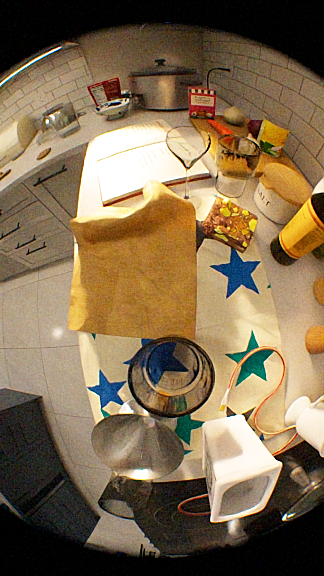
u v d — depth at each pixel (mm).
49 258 1198
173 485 194
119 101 417
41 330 1257
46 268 1381
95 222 255
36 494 398
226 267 280
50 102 443
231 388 236
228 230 254
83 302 286
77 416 1070
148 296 279
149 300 278
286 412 209
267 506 121
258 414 218
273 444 194
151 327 268
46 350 1216
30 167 448
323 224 138
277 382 227
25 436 729
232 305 266
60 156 444
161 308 275
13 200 572
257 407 222
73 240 1061
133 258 299
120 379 258
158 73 259
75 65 250
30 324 1281
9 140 427
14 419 719
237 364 244
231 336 256
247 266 277
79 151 453
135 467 155
